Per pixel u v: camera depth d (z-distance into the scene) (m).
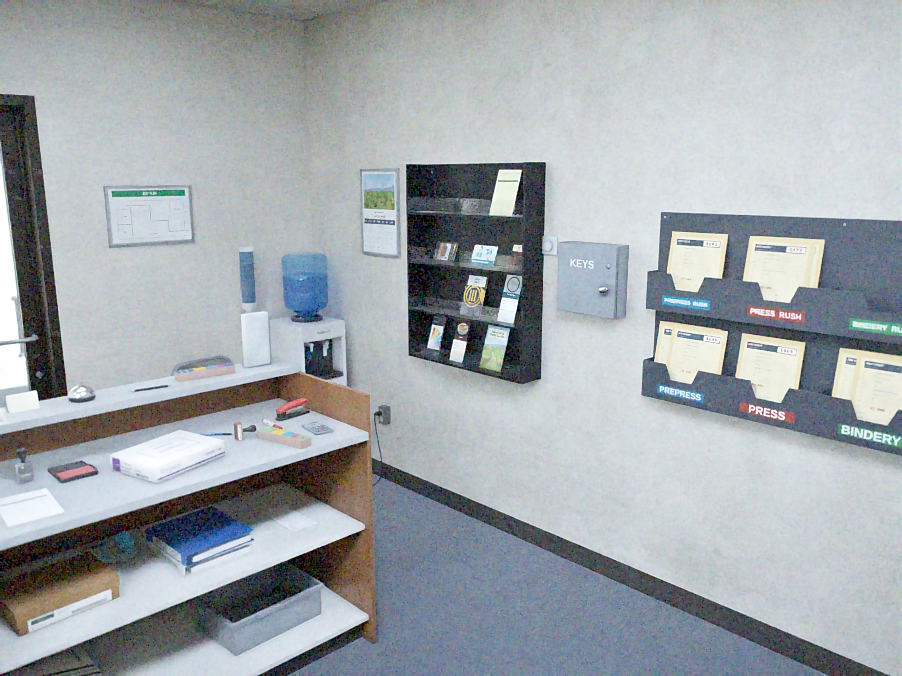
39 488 2.295
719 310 2.805
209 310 4.387
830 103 2.501
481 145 3.645
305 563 3.271
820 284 2.604
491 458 3.913
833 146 2.514
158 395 2.690
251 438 2.727
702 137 2.837
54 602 2.248
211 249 4.340
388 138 4.129
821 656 2.796
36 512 2.118
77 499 2.216
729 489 2.968
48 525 2.053
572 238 3.337
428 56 3.816
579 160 3.250
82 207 3.827
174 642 2.799
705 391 2.894
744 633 3.009
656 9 2.895
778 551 2.860
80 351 3.924
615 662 2.867
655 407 3.157
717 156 2.806
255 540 2.772
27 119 3.589
